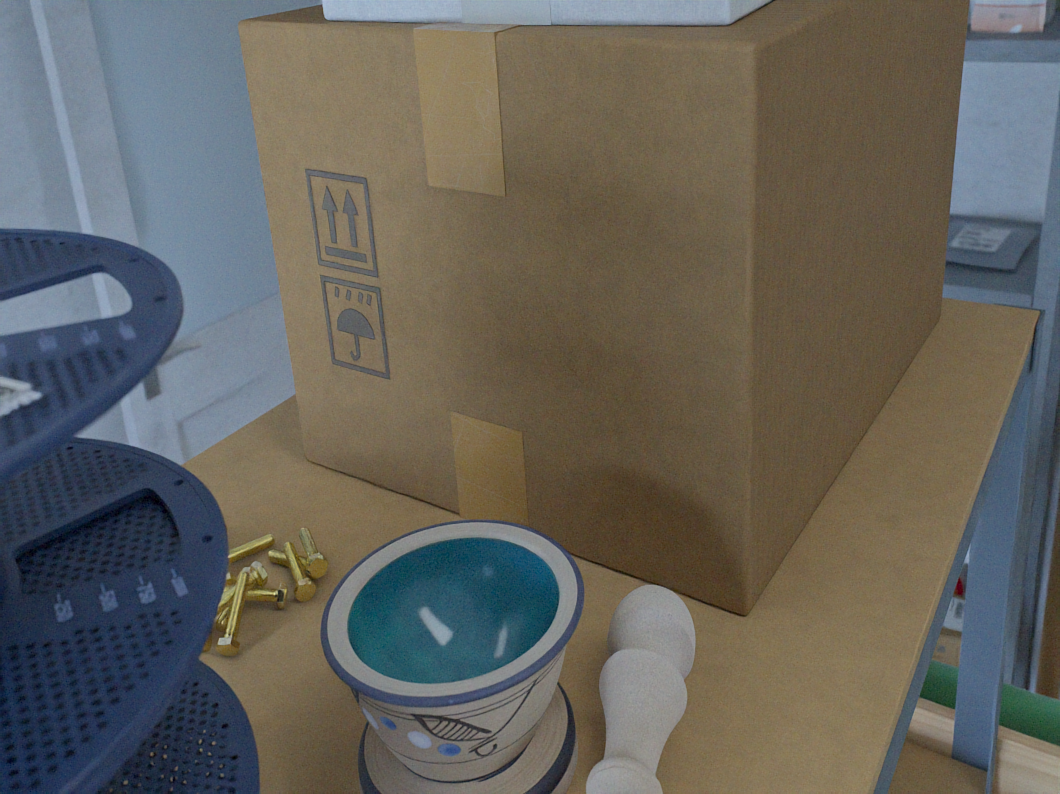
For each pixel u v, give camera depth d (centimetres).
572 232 45.5
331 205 53.6
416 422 55.3
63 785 21.4
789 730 41.0
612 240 44.5
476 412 52.5
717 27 42.1
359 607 39.2
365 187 51.8
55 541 30.1
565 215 45.5
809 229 46.5
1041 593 234.5
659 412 45.9
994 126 208.8
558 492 51.0
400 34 47.6
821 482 54.1
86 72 222.6
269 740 42.3
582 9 44.7
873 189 54.5
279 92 53.2
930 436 60.2
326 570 52.2
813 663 44.2
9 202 228.5
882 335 60.6
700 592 47.8
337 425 59.2
